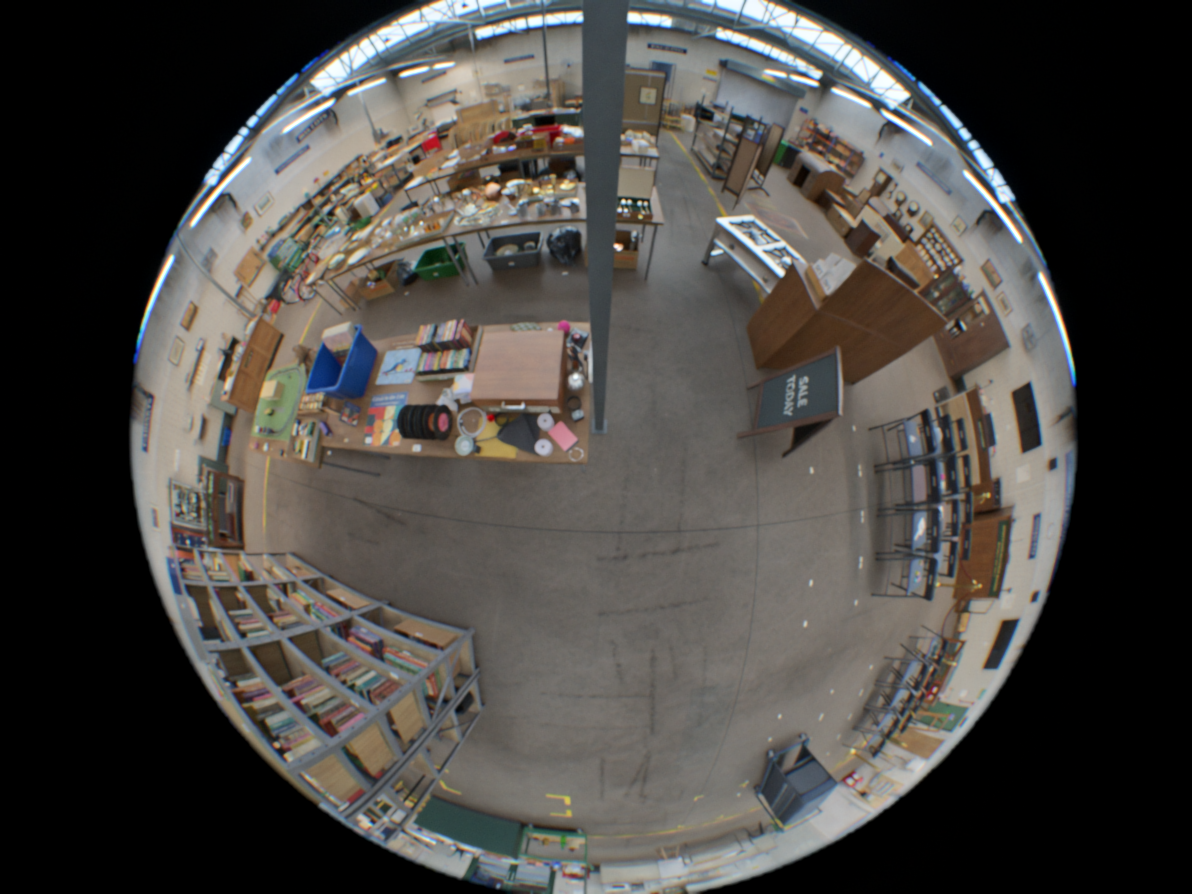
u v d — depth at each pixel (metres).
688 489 1.878
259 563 1.362
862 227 2.444
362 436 1.202
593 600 1.665
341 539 1.661
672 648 1.559
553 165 2.957
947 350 2.311
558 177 3.056
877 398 2.140
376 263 2.591
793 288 1.483
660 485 1.884
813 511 1.827
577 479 1.886
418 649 1.083
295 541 1.577
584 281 2.359
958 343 1.944
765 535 1.785
